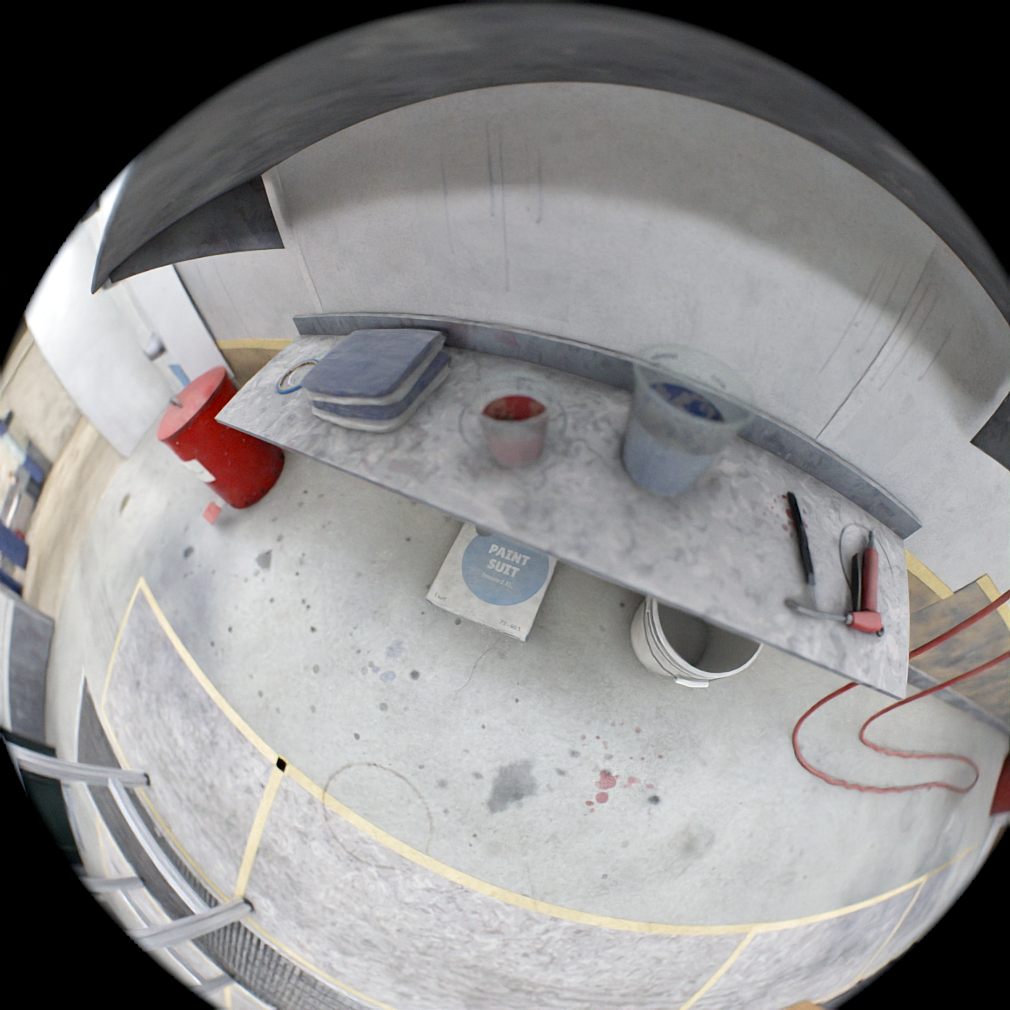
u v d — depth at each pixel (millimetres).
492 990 342
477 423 403
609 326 378
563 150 179
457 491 361
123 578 838
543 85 97
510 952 425
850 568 316
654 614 571
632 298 328
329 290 457
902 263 90
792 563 321
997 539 169
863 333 195
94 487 1158
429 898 502
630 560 326
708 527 341
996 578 196
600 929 456
